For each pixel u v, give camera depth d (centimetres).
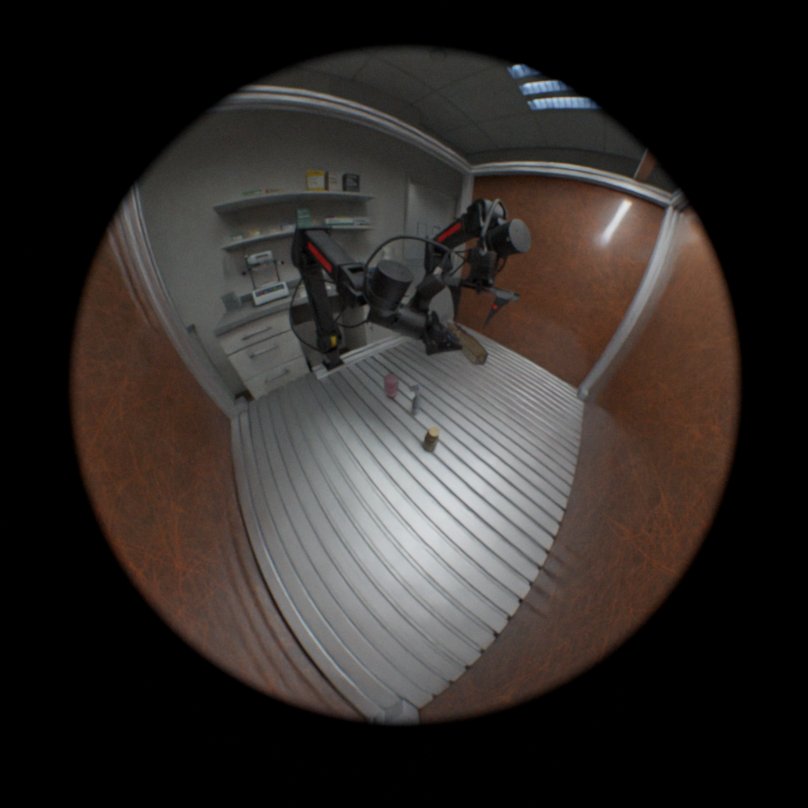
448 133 79.9
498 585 18.3
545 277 52.2
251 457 33.5
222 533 15.1
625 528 9.3
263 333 85.0
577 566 12.1
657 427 12.3
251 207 63.1
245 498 26.0
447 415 48.1
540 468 35.0
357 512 28.7
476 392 55.5
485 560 21.7
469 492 32.2
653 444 12.0
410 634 12.4
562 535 20.8
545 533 23.4
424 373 61.5
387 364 64.6
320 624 12.0
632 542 6.9
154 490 7.4
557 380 63.2
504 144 76.5
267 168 50.4
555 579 13.5
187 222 37.9
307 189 73.0
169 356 18.9
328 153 65.0
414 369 63.8
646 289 22.3
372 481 33.9
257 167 45.7
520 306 66.9
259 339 84.9
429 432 35.5
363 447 40.9
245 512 23.8
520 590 16.1
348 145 66.6
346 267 27.6
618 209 17.7
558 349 61.1
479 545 24.0
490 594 16.7
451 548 24.0
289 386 53.6
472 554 22.8
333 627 12.5
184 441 17.5
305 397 50.4
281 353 100.1
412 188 207.5
